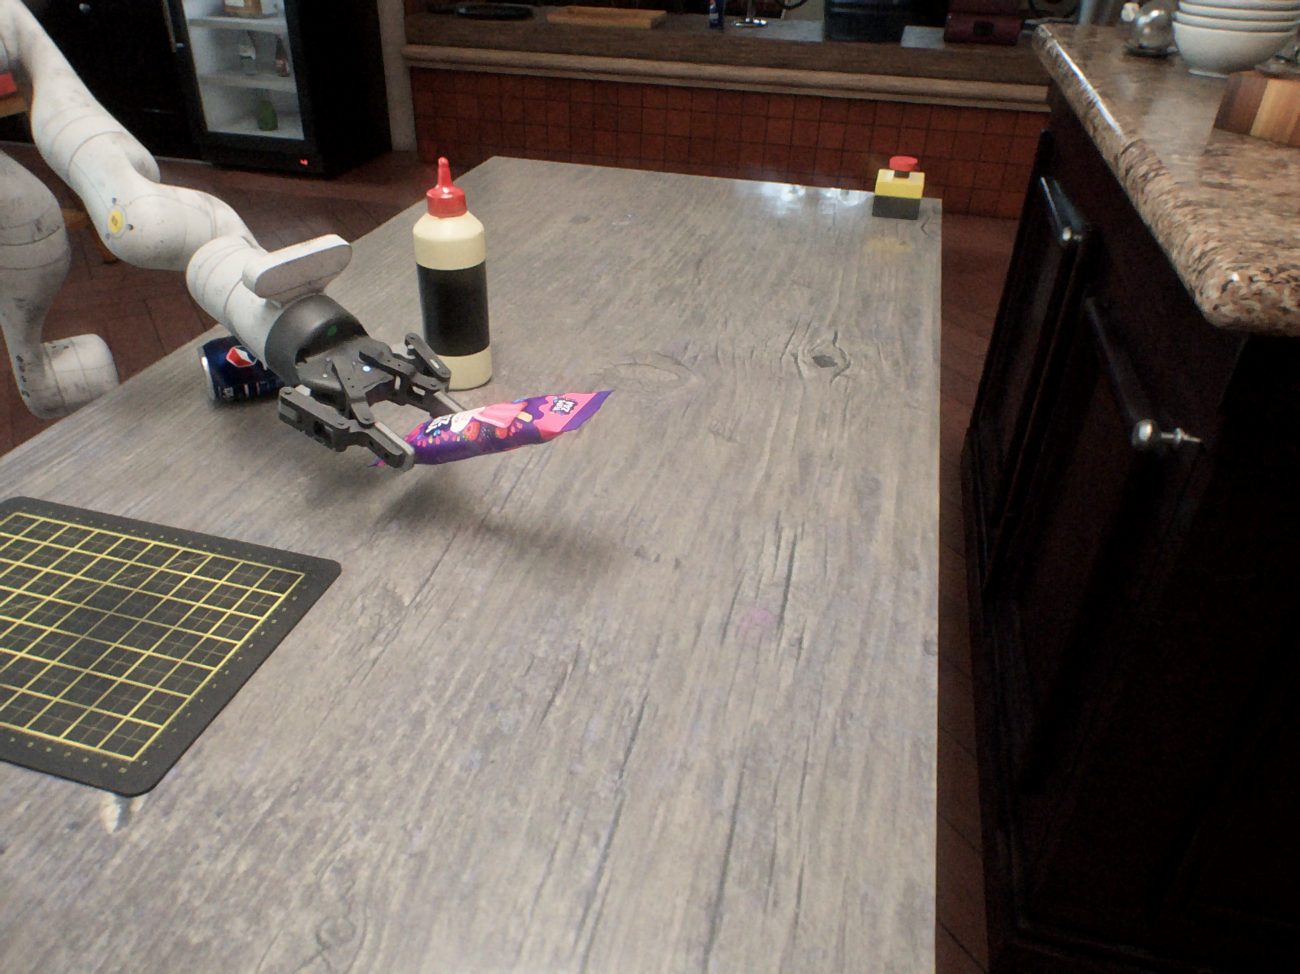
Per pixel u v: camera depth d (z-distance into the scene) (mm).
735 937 462
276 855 496
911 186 1419
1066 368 1282
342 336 750
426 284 886
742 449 856
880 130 3778
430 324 907
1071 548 1192
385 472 812
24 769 539
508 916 469
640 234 1362
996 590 1611
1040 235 1751
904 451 859
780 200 1518
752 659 627
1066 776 1058
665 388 955
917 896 483
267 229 3529
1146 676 910
